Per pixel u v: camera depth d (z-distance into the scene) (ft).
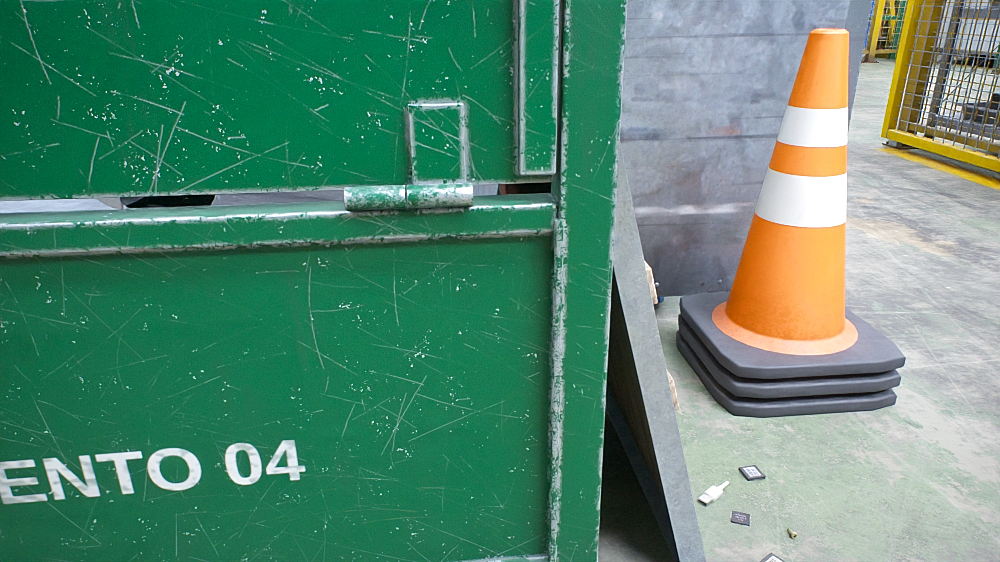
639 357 2.067
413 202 1.529
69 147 1.459
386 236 1.580
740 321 3.551
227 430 1.749
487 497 1.914
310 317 1.659
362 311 1.667
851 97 3.945
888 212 6.412
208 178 1.512
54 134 1.447
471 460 1.862
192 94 1.445
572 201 1.579
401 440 1.815
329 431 1.782
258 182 1.527
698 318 3.737
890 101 8.844
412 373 1.745
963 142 8.021
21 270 1.544
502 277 1.673
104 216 1.528
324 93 1.472
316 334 1.677
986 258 5.299
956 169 7.876
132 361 1.652
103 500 1.785
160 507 1.811
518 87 1.494
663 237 4.139
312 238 1.563
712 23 3.707
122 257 1.557
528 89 1.479
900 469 2.991
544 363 1.775
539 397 1.811
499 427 1.833
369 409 1.770
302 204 1.604
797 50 3.810
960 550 2.564
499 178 1.581
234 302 1.624
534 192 2.460
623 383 2.966
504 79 1.501
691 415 3.378
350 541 1.919
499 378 1.777
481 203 1.598
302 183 1.538
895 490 2.867
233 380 1.699
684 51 3.746
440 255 1.635
